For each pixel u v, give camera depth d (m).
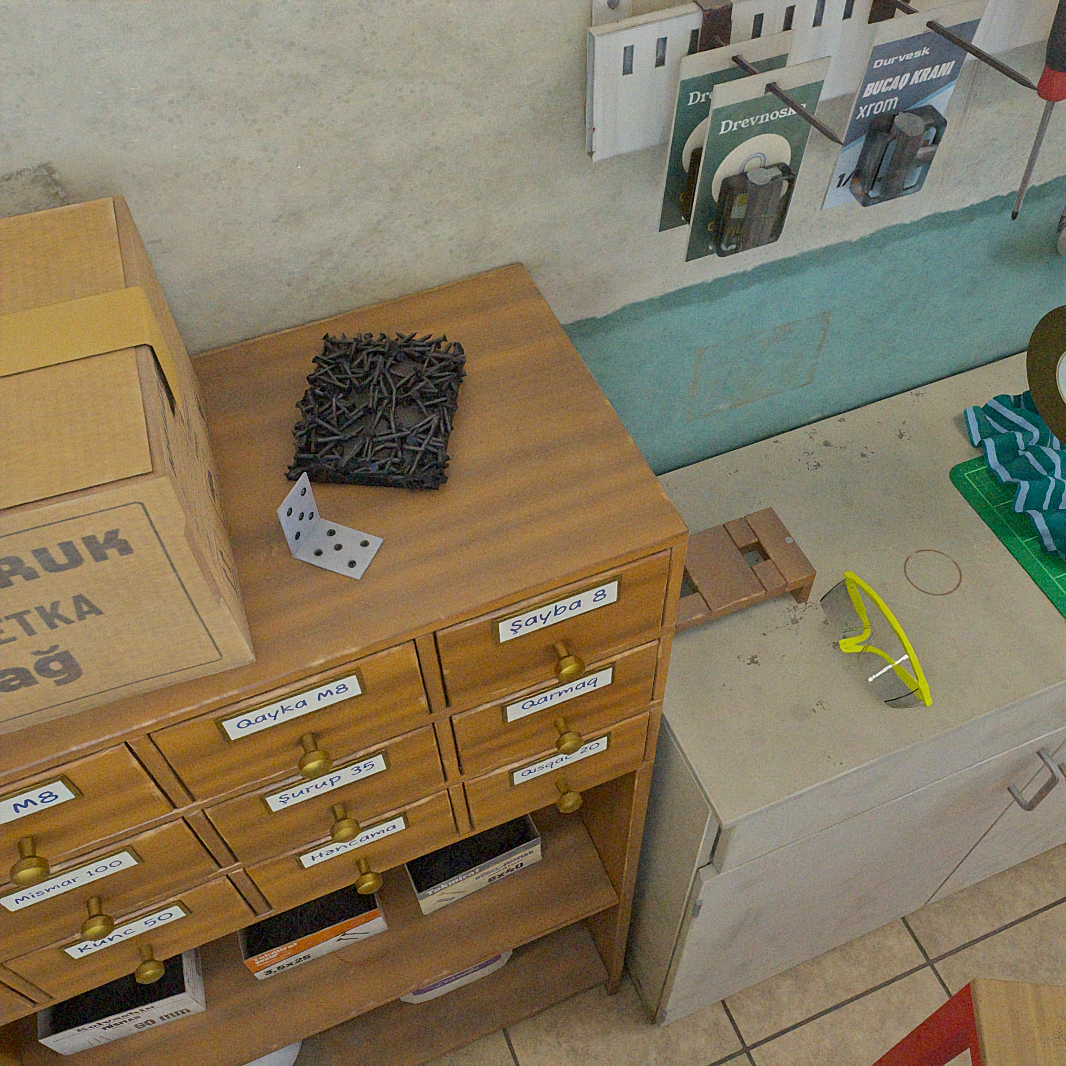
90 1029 1.169
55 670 0.596
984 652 1.031
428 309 0.837
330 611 0.669
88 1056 1.209
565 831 1.353
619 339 0.991
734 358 1.080
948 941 1.717
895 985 1.678
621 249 0.907
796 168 0.761
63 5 0.603
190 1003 1.204
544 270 0.891
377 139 0.740
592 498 0.719
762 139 0.724
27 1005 0.852
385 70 0.705
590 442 0.749
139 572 0.556
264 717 0.663
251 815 0.758
